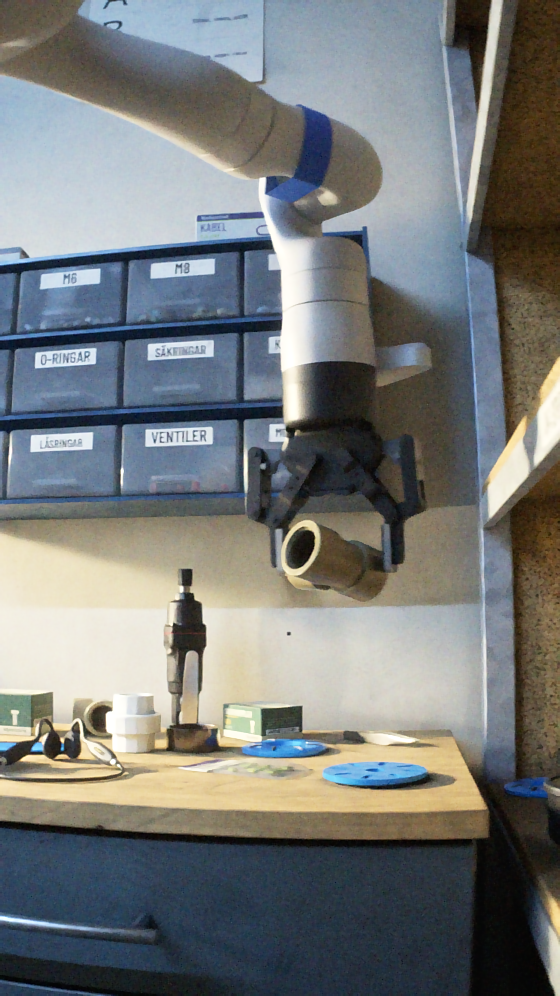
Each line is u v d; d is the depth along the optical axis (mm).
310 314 644
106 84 540
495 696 976
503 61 662
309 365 641
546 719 977
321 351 638
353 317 646
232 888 594
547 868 601
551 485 917
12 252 1105
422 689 1055
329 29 1216
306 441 667
